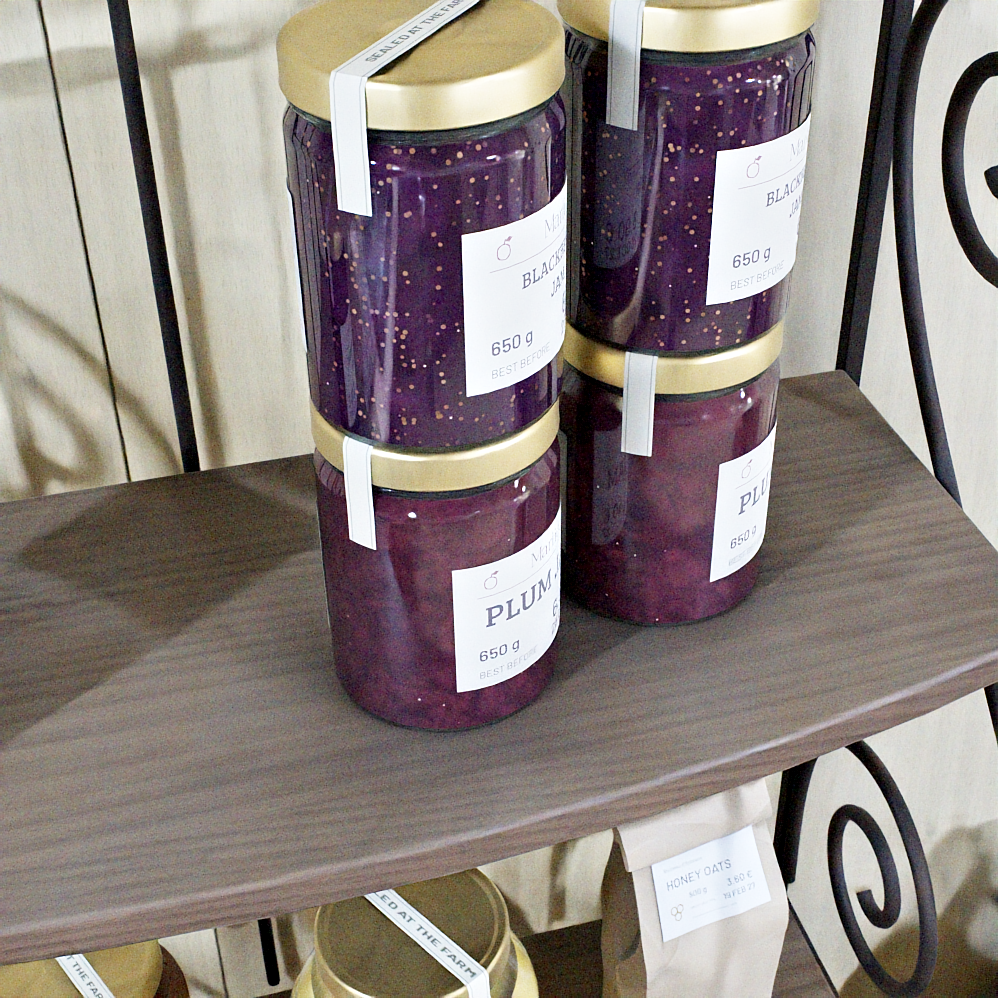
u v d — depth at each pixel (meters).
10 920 0.499
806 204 0.751
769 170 0.504
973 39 0.707
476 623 0.534
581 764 0.551
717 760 0.552
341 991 0.649
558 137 0.459
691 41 0.472
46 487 0.826
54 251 0.745
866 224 0.718
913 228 0.688
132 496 0.683
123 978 0.752
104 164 0.721
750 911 0.801
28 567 0.644
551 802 0.536
